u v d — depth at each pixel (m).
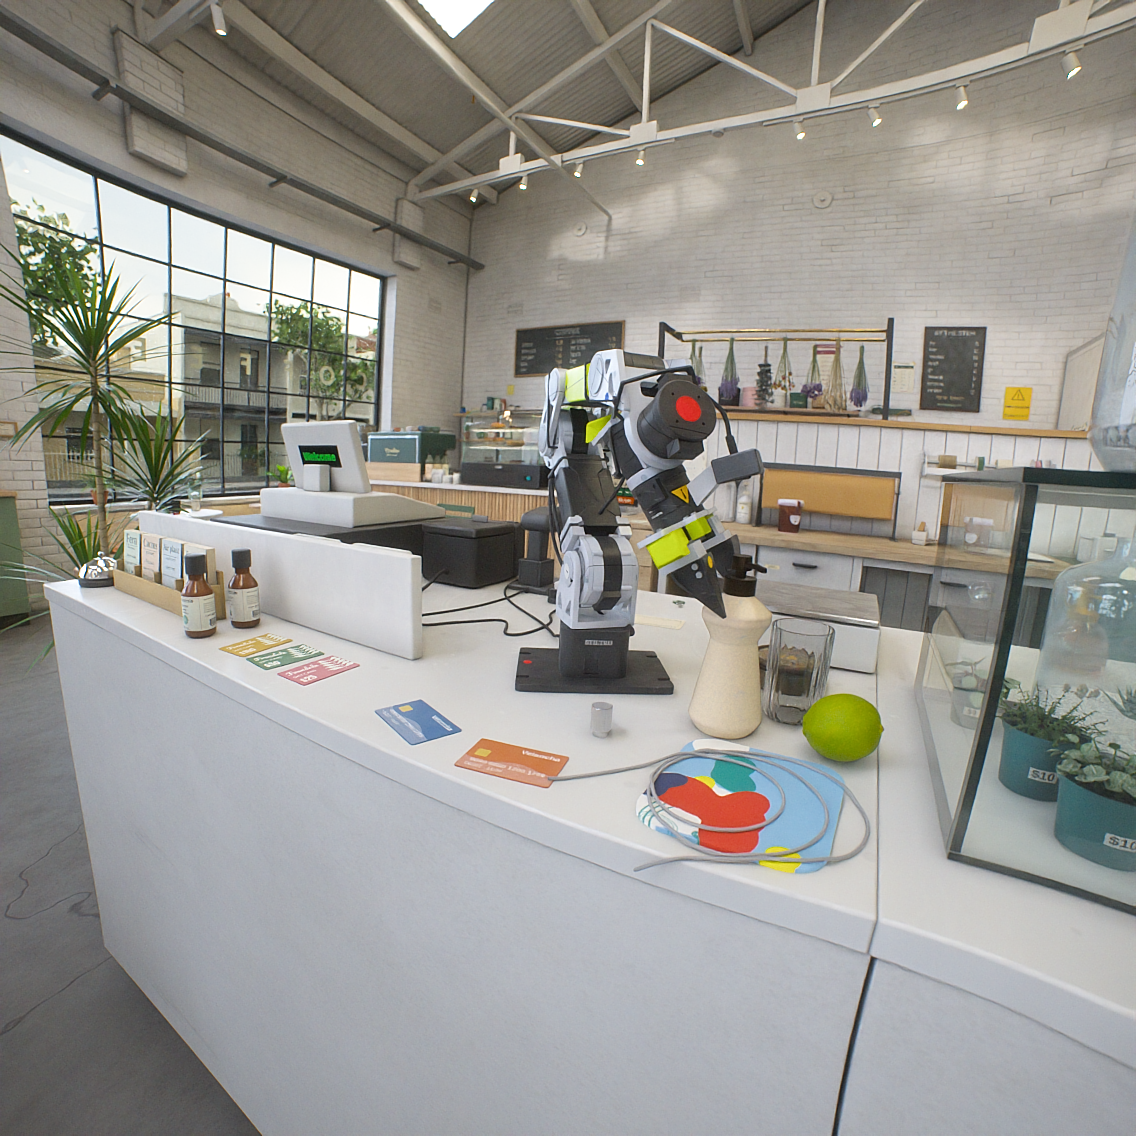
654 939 0.370
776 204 5.275
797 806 0.404
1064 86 4.087
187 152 3.934
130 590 0.889
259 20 3.894
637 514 2.954
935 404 4.858
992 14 4.239
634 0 4.510
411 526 1.170
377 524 1.132
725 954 0.344
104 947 1.121
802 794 0.421
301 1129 0.708
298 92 4.583
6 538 3.025
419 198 5.920
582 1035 0.417
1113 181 4.017
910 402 4.972
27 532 3.402
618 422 0.525
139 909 0.918
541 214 6.560
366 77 4.628
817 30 3.860
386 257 5.930
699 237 5.707
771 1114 0.342
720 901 0.338
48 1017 0.985
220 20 3.176
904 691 0.645
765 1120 0.345
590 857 0.383
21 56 3.158
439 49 4.411
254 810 0.621
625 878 0.375
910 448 2.421
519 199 6.675
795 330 2.823
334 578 0.747
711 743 0.508
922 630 2.489
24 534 3.389
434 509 1.278
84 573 0.919
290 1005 0.669
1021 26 4.167
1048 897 0.304
